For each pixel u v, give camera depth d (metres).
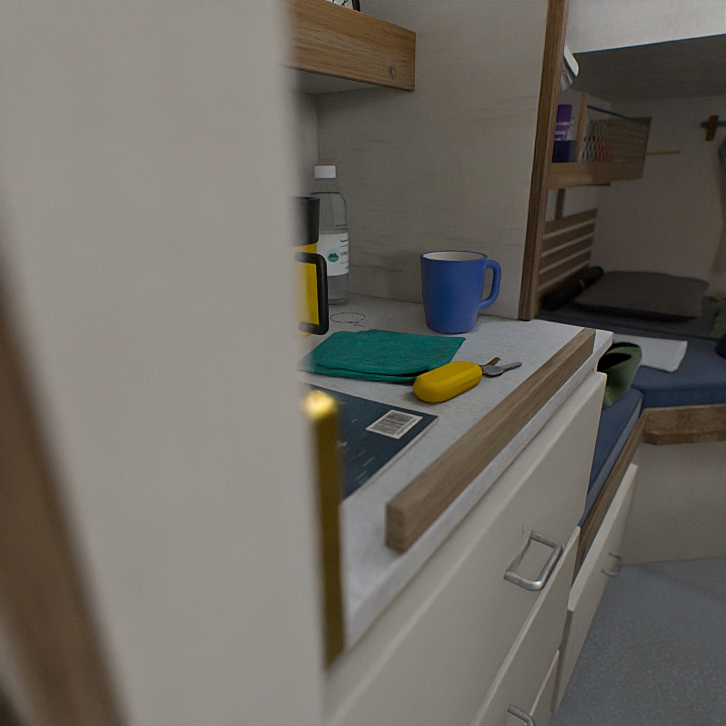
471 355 0.584
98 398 0.074
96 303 0.071
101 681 0.085
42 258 0.064
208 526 0.097
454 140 0.694
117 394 0.076
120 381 0.076
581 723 1.040
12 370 0.064
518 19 0.604
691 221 2.127
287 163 0.094
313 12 0.533
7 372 0.064
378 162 0.774
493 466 0.378
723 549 1.464
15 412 0.066
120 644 0.086
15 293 0.063
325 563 0.160
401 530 0.280
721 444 1.329
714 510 1.408
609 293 1.811
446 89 0.680
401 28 0.654
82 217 0.067
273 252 0.096
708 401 1.283
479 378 0.497
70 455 0.073
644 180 2.183
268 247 0.094
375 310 0.772
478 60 0.645
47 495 0.071
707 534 1.437
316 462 0.145
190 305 0.083
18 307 0.064
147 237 0.075
